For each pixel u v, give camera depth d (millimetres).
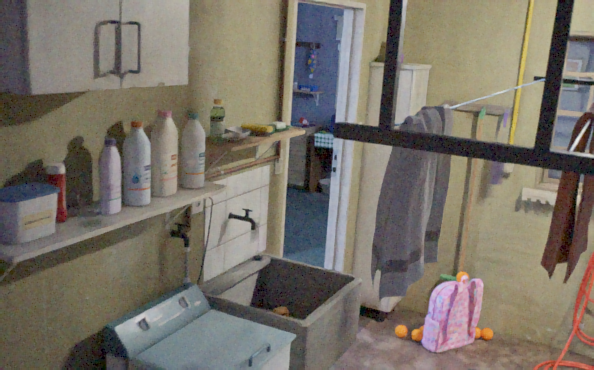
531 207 4096
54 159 1885
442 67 4185
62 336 2037
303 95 8064
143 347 2156
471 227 4303
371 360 3880
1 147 1715
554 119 813
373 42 4037
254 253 3084
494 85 4055
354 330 2913
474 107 4122
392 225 1128
